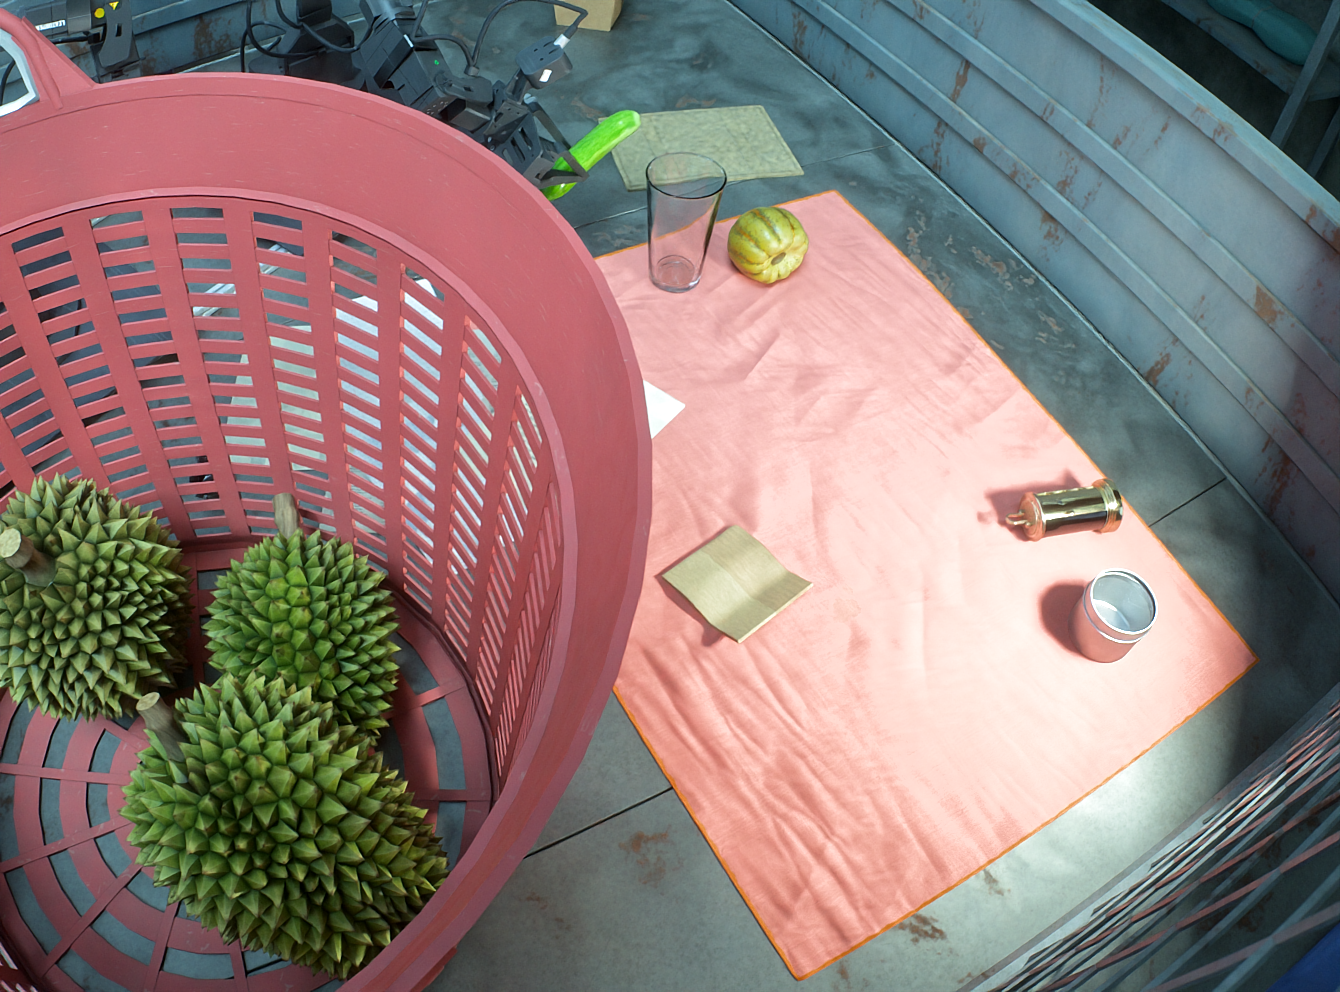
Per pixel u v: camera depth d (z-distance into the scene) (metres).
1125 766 0.927
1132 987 0.795
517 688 0.744
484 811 0.853
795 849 0.861
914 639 0.994
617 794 0.879
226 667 0.768
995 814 0.892
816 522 1.065
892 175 1.436
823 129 1.489
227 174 0.704
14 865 0.755
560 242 0.580
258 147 0.690
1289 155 2.727
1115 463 1.154
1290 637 1.030
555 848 0.845
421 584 0.983
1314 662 1.012
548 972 0.780
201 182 0.708
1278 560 1.092
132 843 0.604
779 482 1.091
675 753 0.906
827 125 1.496
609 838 0.855
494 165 0.611
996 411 1.181
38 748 0.827
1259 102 2.743
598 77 1.523
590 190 1.351
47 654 0.686
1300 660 1.013
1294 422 1.041
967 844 0.873
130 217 1.267
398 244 0.686
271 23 1.244
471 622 0.867
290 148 0.686
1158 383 1.217
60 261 1.172
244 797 0.595
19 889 0.748
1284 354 1.022
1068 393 1.212
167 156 0.693
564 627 0.527
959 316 1.270
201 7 1.426
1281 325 1.007
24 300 0.721
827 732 0.930
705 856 0.852
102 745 0.844
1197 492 1.141
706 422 1.130
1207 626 1.029
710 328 1.214
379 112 0.647
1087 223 1.216
